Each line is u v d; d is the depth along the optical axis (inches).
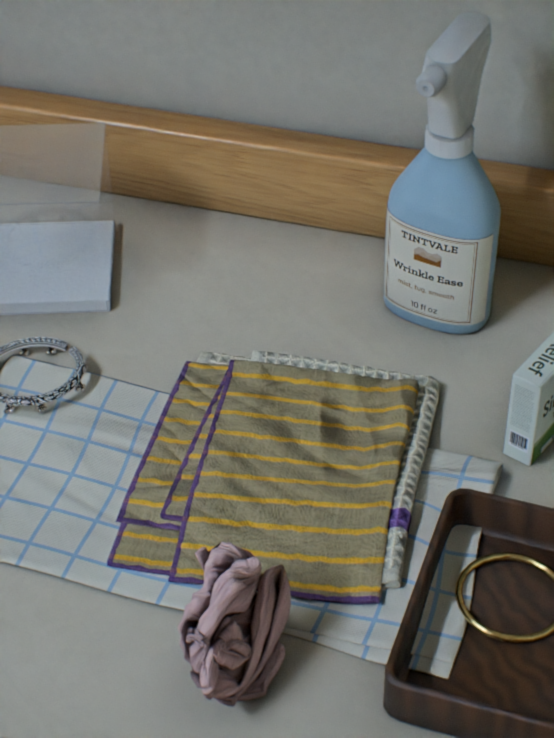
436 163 41.81
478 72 40.68
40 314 45.79
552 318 45.49
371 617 37.19
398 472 39.77
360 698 35.72
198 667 34.13
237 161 47.87
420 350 44.50
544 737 33.76
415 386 42.17
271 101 47.53
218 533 38.80
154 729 35.14
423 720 34.80
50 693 35.89
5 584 38.28
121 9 46.86
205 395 42.70
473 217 42.20
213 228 48.79
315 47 45.86
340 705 35.59
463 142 41.29
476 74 40.58
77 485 40.61
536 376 39.45
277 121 47.95
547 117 45.24
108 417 42.48
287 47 46.13
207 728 35.15
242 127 47.99
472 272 43.35
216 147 47.75
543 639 36.67
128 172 49.34
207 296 46.34
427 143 41.69
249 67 46.95
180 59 47.45
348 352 44.46
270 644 35.37
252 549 38.49
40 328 45.33
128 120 48.32
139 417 42.47
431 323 44.92
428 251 43.30
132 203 49.78
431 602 37.36
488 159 46.74
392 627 36.89
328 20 45.15
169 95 48.43
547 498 40.25
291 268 47.29
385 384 42.41
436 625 36.88
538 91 44.77
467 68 39.78
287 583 35.55
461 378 43.63
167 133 47.93
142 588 38.02
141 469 40.68
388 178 46.73
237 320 45.53
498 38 44.02
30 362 44.16
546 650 36.44
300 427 41.35
